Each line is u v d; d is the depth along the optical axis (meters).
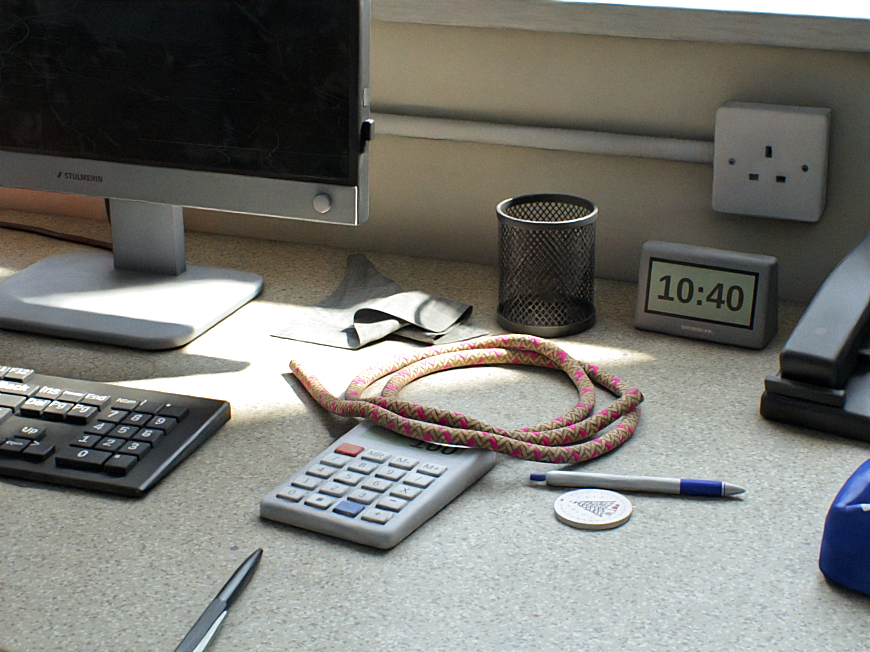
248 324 1.445
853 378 1.240
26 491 1.156
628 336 1.407
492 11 1.473
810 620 0.986
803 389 1.224
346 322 1.439
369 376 1.310
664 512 1.115
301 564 1.057
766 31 1.391
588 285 1.524
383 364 1.328
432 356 1.354
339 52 1.304
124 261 1.539
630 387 1.308
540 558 1.060
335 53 1.305
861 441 1.212
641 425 1.242
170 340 1.385
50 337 1.423
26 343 1.411
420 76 1.547
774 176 1.420
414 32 1.534
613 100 1.486
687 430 1.233
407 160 1.580
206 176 1.374
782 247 1.473
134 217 1.520
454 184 1.570
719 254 1.380
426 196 1.585
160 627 0.989
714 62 1.441
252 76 1.337
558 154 1.522
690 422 1.246
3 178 1.448
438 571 1.046
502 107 1.527
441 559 1.060
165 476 1.174
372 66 1.561
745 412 1.261
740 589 1.021
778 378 1.237
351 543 1.081
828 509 1.115
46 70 1.406
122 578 1.043
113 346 1.402
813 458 1.187
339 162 1.327
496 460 1.191
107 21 1.373
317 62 1.313
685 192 1.489
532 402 1.284
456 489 1.134
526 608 1.004
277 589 1.028
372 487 1.116
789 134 1.403
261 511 1.112
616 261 1.535
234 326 1.441
